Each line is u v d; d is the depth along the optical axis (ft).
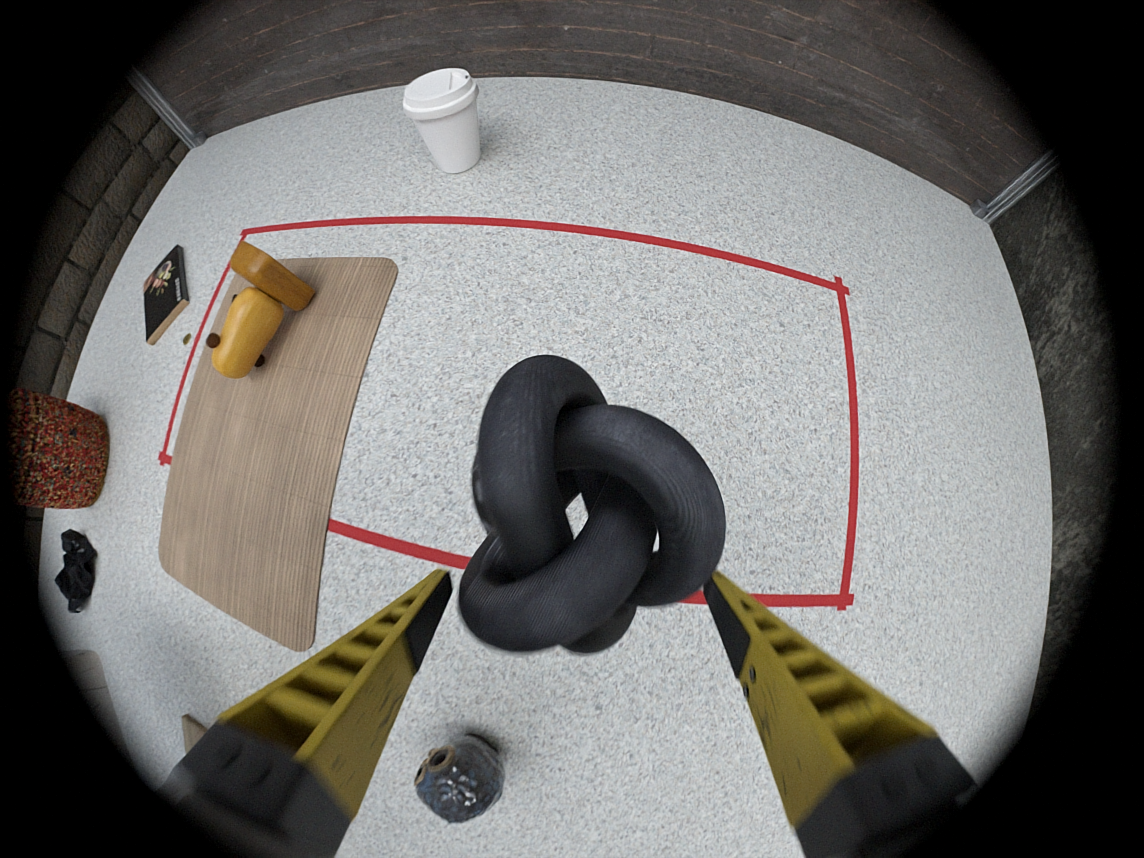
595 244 1.308
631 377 1.185
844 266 1.292
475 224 1.344
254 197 1.491
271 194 1.482
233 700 0.907
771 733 0.181
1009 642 0.853
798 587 1.012
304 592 1.024
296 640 0.981
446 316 1.249
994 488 1.041
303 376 1.205
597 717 0.937
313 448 1.141
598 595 0.274
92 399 1.242
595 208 1.352
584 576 0.279
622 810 0.838
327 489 1.107
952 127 1.078
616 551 0.292
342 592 1.035
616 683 0.964
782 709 0.178
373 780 0.860
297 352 1.229
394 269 1.297
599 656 0.987
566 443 0.360
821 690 0.172
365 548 1.070
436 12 1.211
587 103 1.542
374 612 1.021
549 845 0.799
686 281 1.266
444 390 1.187
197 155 1.722
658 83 1.556
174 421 1.188
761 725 0.197
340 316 1.257
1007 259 1.925
